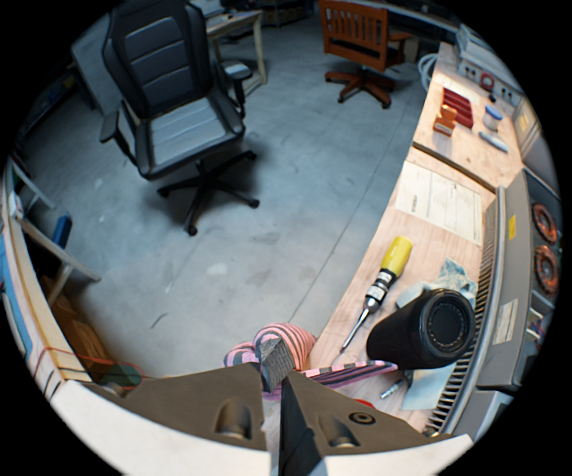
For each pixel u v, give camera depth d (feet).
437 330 0.585
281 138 5.641
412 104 6.302
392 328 0.747
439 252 1.285
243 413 0.170
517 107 1.807
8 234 1.482
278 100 6.509
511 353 0.575
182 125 3.542
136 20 2.239
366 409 0.203
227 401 0.178
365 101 6.336
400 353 0.671
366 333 1.124
